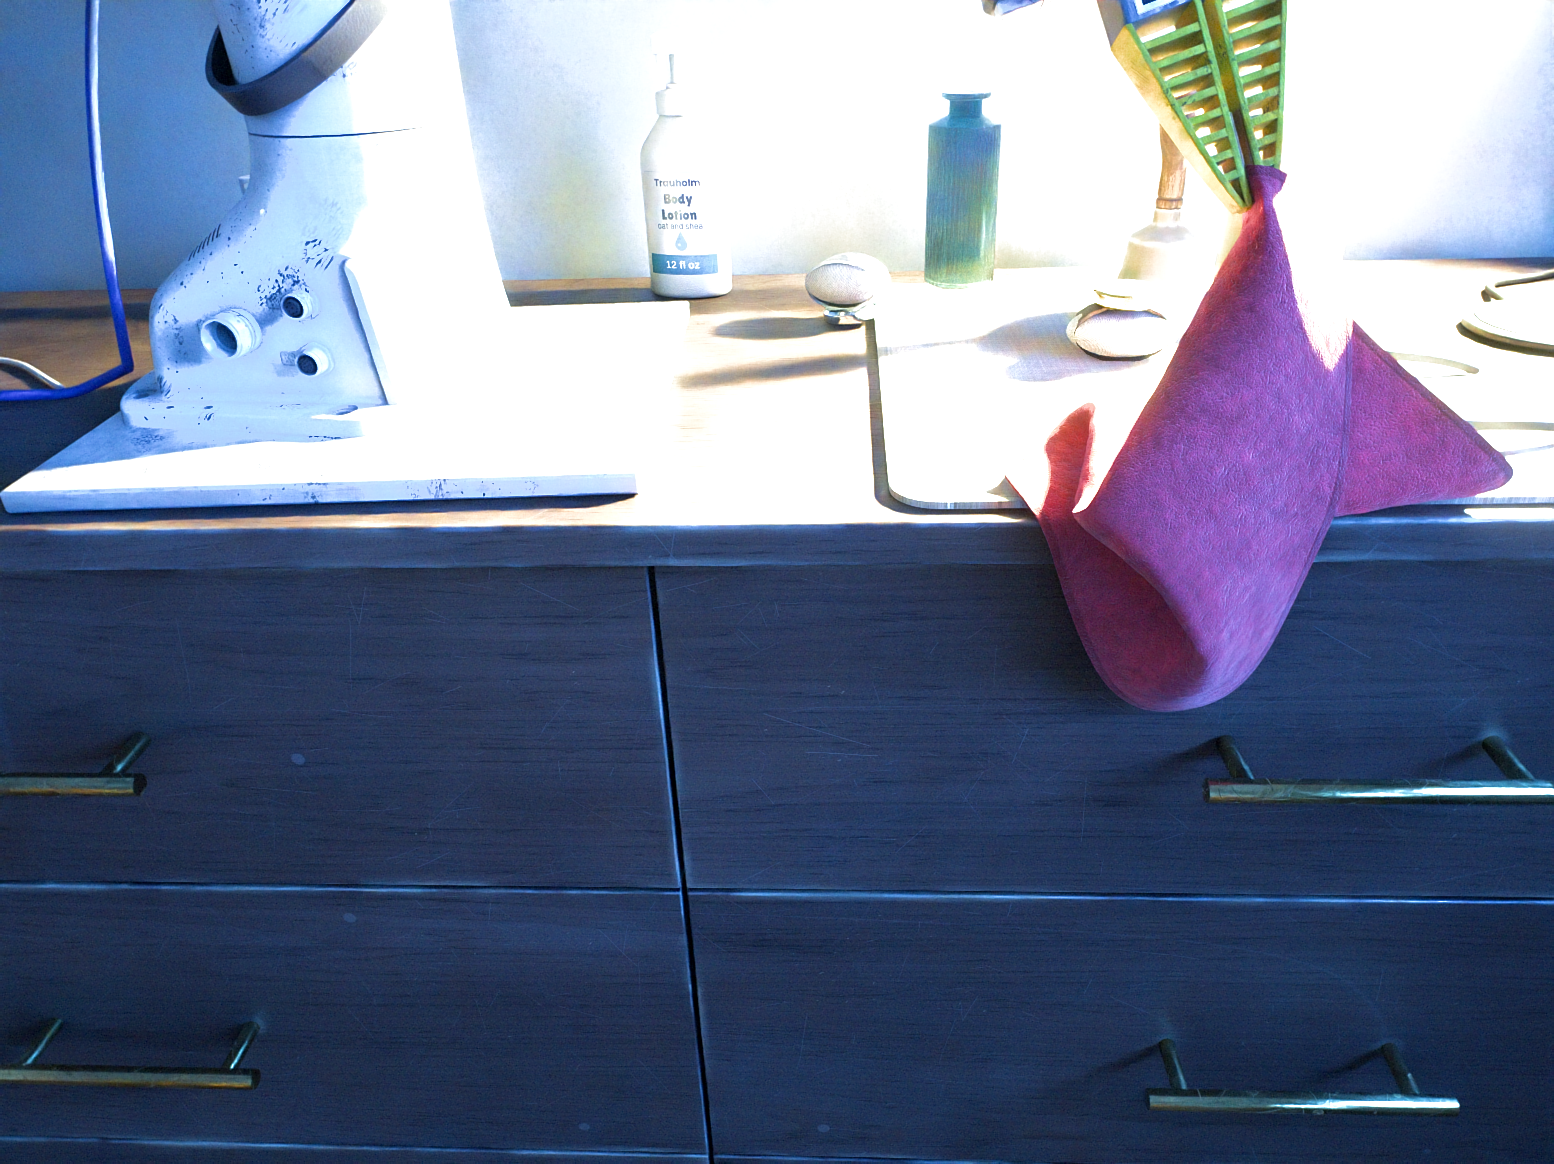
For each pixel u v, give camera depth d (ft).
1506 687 1.761
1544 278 2.642
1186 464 1.477
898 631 1.768
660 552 1.677
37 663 1.884
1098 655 1.700
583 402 2.016
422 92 1.834
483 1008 2.243
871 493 1.726
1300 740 1.829
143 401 2.017
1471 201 2.854
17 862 2.112
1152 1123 2.308
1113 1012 2.157
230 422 1.940
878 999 2.172
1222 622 1.546
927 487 1.703
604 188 2.947
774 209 2.951
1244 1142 2.323
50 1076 2.197
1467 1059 2.170
